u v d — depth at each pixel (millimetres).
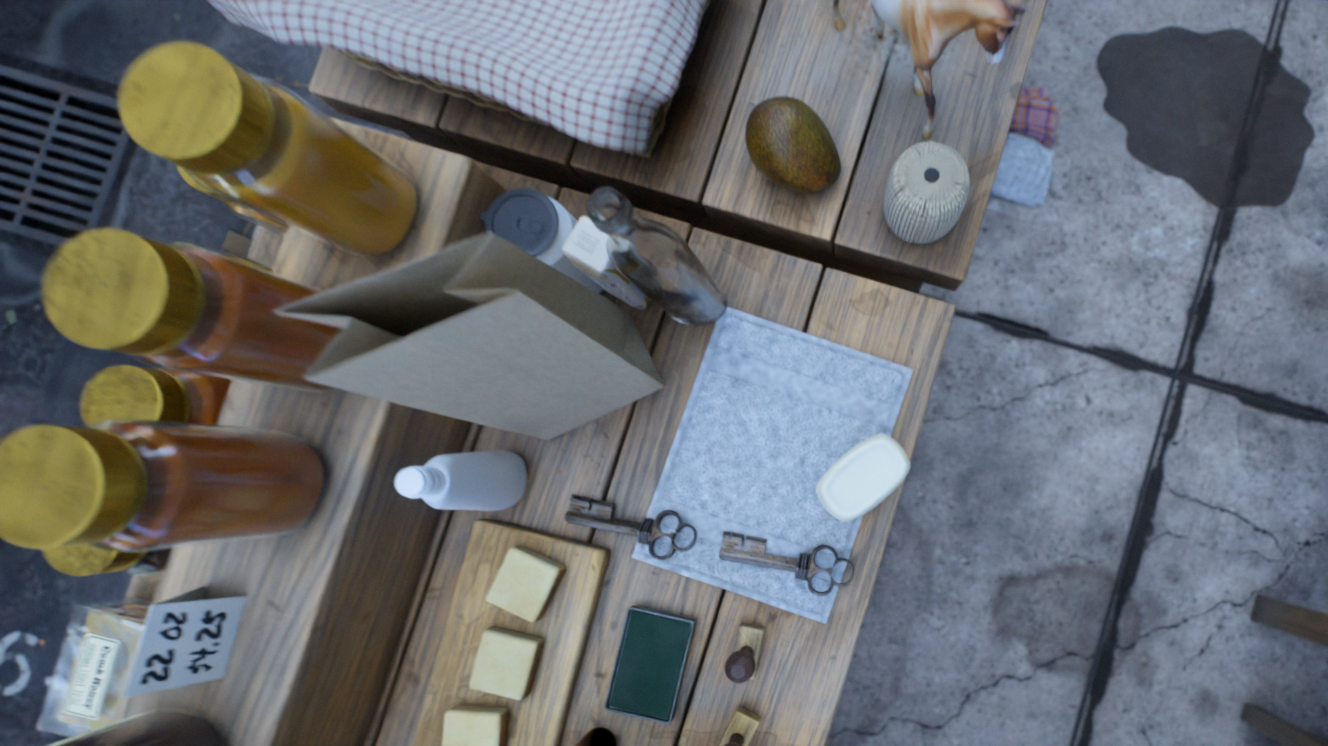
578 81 444
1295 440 1403
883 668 1378
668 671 523
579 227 447
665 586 537
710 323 549
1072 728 1371
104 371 427
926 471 1401
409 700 533
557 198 561
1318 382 1410
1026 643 1381
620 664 523
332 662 462
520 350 362
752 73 562
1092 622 1383
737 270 551
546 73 444
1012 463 1402
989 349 1416
